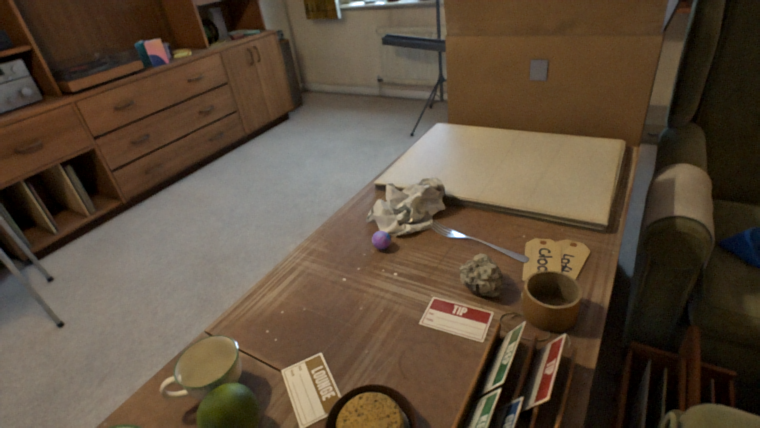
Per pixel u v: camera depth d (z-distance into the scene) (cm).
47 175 245.9
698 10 112.2
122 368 159.2
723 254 109.1
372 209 91.3
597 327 60.2
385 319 66.4
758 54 118.4
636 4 91.8
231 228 233.0
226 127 310.7
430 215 87.9
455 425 47.0
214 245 221.1
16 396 153.8
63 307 193.4
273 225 230.4
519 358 56.6
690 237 92.1
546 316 59.0
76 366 162.7
